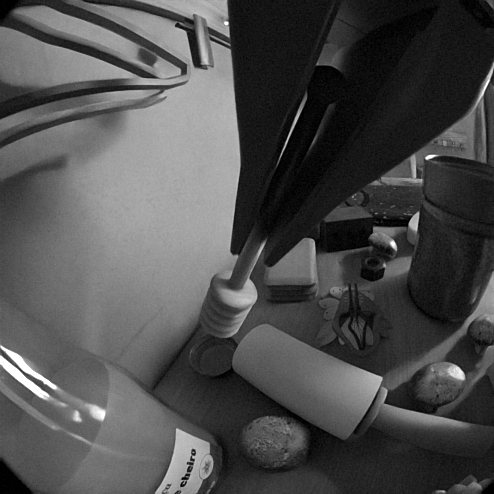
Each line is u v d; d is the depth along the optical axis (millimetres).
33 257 78
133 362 146
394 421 75
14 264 64
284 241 53
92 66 88
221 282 83
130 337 148
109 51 70
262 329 155
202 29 123
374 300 209
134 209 156
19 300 65
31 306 73
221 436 114
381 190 462
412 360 132
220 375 155
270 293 244
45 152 78
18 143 57
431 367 99
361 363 150
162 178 182
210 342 195
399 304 193
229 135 282
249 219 50
